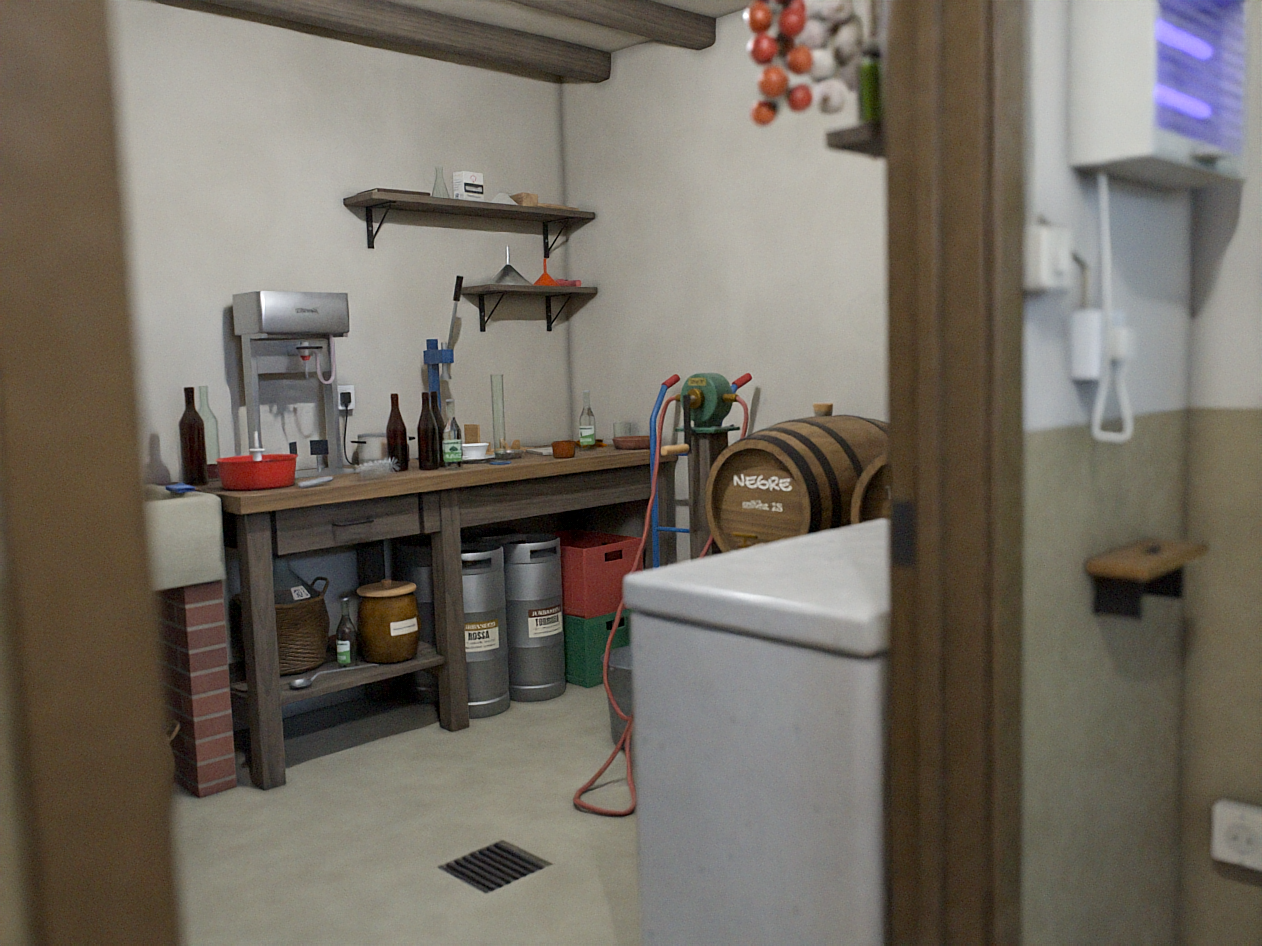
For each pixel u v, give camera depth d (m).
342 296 3.566
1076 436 1.399
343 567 3.908
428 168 4.071
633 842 2.715
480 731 3.574
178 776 3.185
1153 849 1.661
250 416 3.504
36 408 0.539
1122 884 1.582
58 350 0.545
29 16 0.528
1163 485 1.615
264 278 3.648
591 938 2.269
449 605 3.536
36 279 0.536
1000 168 1.199
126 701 0.576
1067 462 1.385
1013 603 1.272
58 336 0.544
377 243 3.938
